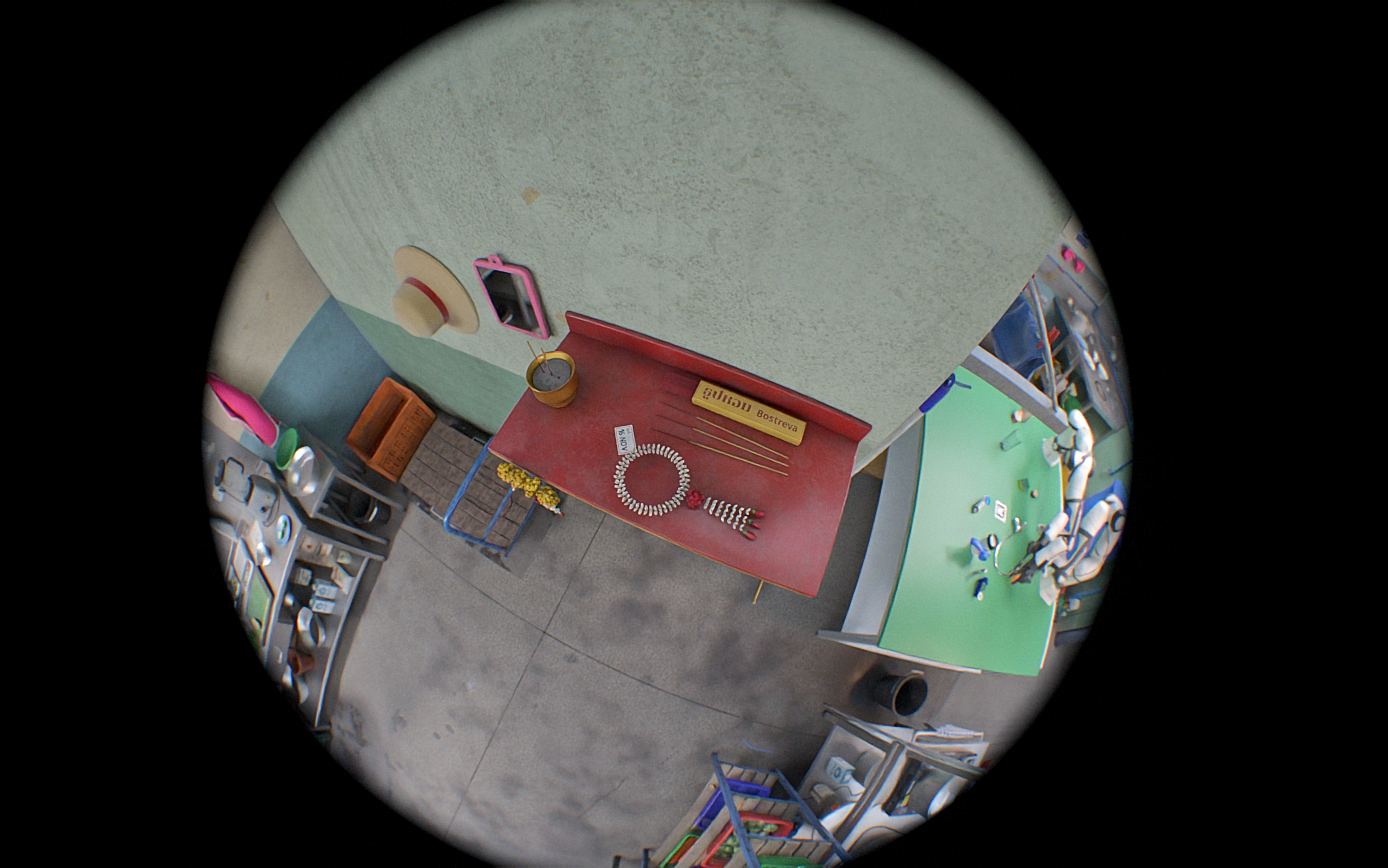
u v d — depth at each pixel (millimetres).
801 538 545
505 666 1611
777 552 537
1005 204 184
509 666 1613
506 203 479
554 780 1303
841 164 261
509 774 1290
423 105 303
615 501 573
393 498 2007
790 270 409
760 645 1692
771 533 550
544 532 1956
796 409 623
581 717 1507
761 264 421
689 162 332
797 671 1616
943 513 1270
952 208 230
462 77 258
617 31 194
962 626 1045
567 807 1214
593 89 271
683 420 634
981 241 236
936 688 1458
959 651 997
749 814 881
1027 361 437
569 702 1544
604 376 673
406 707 1399
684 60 216
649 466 598
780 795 1252
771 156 288
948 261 281
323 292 1321
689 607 1791
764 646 1689
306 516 1506
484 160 403
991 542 1073
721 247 425
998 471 1345
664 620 1761
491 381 1260
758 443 616
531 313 709
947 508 1279
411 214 567
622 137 326
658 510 567
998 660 935
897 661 1583
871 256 335
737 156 304
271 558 991
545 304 697
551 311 711
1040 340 410
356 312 1369
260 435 1095
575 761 1376
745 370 620
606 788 1300
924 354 403
